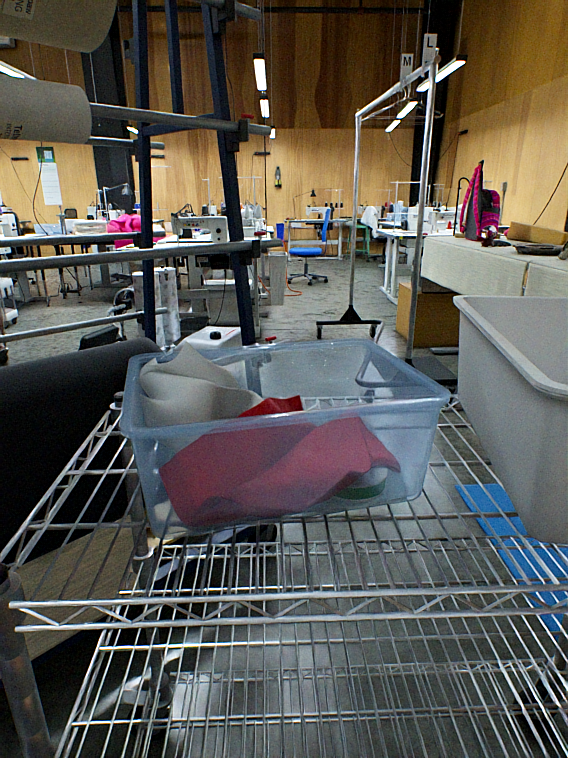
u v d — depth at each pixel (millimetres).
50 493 570
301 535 1730
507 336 793
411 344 2646
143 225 1716
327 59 9292
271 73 8917
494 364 588
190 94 9407
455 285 3029
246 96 9453
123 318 1852
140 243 1766
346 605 1430
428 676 1216
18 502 909
